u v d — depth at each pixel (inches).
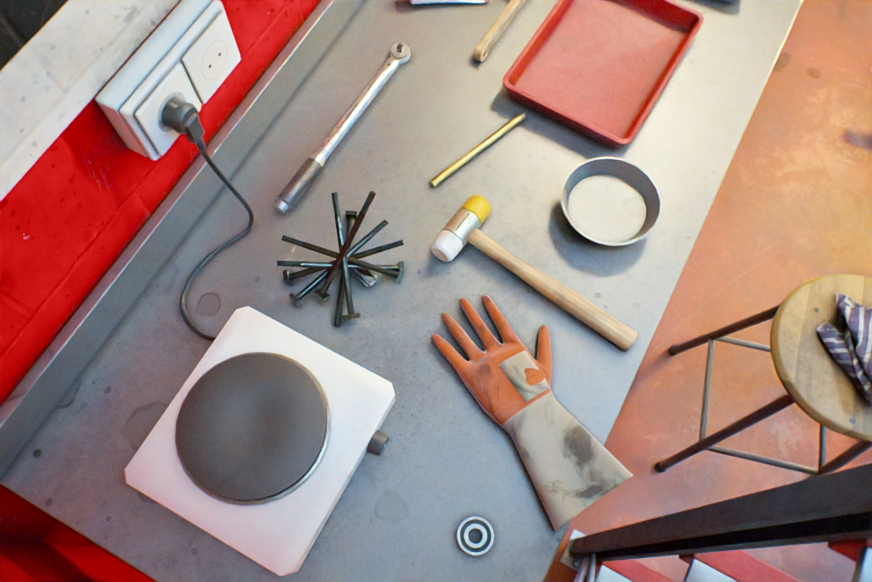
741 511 31.75
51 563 41.13
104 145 33.34
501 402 37.57
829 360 49.92
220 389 35.61
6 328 32.98
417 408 38.52
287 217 42.85
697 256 79.88
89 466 37.02
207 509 33.88
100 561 48.44
